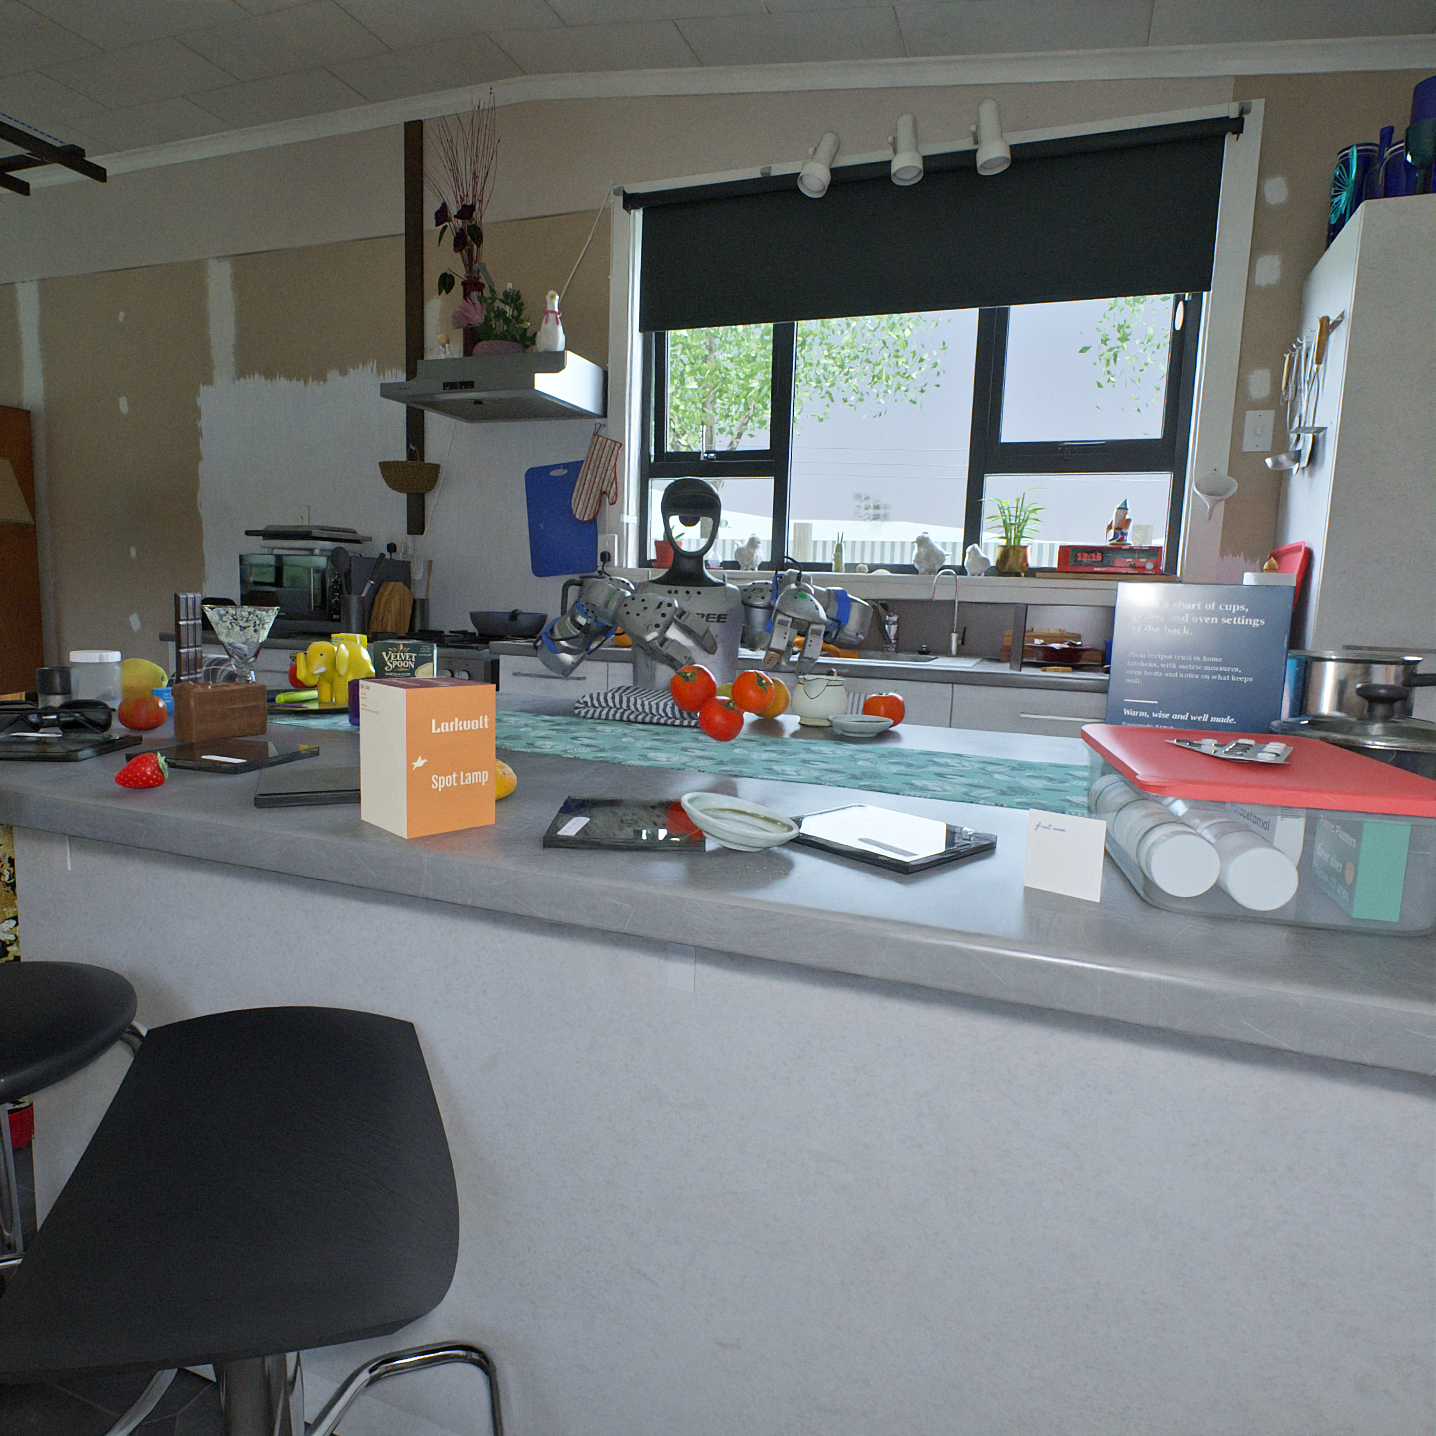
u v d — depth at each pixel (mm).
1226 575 2723
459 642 3142
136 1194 801
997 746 1301
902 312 2935
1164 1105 806
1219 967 523
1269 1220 786
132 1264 712
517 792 908
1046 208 2765
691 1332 1002
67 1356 567
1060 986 543
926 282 2903
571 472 3430
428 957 1076
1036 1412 876
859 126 2955
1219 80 2601
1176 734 817
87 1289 679
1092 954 540
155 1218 772
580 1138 1027
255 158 3805
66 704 1139
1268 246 2601
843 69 2915
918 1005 875
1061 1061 833
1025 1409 879
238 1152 863
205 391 4029
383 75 3314
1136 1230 826
